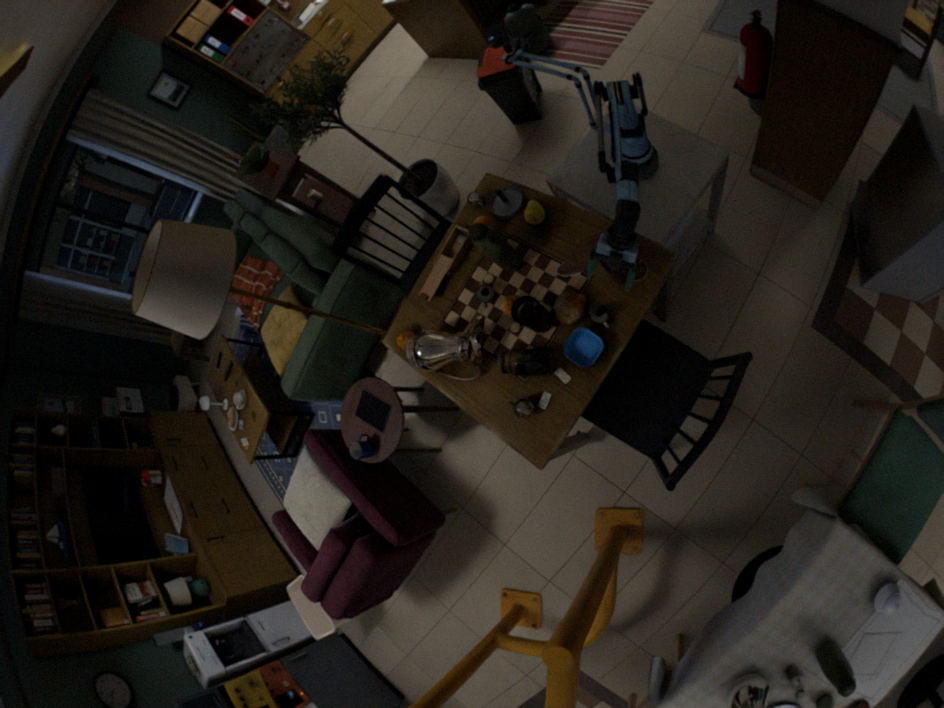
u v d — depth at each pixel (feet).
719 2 4.961
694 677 2.530
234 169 9.841
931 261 2.298
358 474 5.422
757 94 3.546
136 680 3.244
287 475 8.776
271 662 5.852
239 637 5.703
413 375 7.291
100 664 2.817
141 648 3.994
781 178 4.343
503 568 6.056
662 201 3.594
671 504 5.046
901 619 1.522
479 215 4.165
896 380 3.527
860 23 1.114
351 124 9.567
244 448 7.261
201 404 7.336
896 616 1.574
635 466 5.365
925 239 2.074
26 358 6.038
